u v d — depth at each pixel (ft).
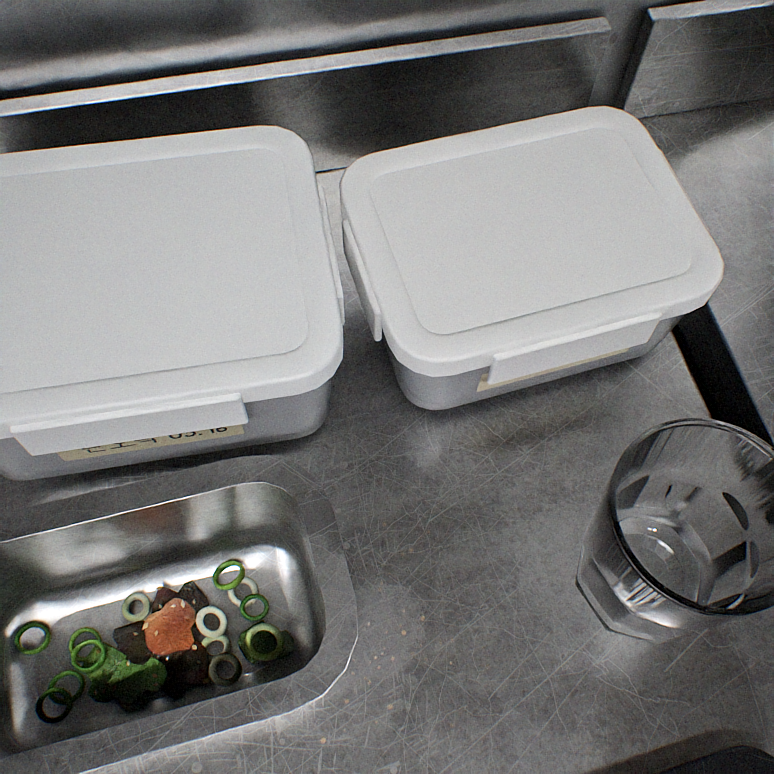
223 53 1.459
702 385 2.740
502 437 1.435
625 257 1.309
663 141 1.780
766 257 1.641
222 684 1.200
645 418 1.463
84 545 1.178
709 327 1.588
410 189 1.360
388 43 1.525
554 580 1.320
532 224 1.334
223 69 1.470
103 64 1.420
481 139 1.409
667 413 1.469
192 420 1.170
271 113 1.537
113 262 1.231
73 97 1.423
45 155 1.316
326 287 1.215
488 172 1.383
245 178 1.316
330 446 1.416
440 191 1.360
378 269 1.274
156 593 1.285
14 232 1.250
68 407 1.109
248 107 1.511
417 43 1.517
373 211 1.330
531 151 1.409
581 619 1.292
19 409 1.105
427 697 1.230
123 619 1.264
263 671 1.234
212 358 1.160
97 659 1.203
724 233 1.666
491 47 1.525
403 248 1.302
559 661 1.261
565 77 1.635
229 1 1.373
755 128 1.808
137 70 1.447
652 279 1.291
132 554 1.248
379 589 1.303
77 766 0.979
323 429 1.431
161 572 1.291
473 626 1.281
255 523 1.275
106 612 1.268
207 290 1.213
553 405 1.468
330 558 1.108
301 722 1.208
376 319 1.265
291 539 1.293
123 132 1.493
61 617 1.262
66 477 1.373
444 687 1.238
